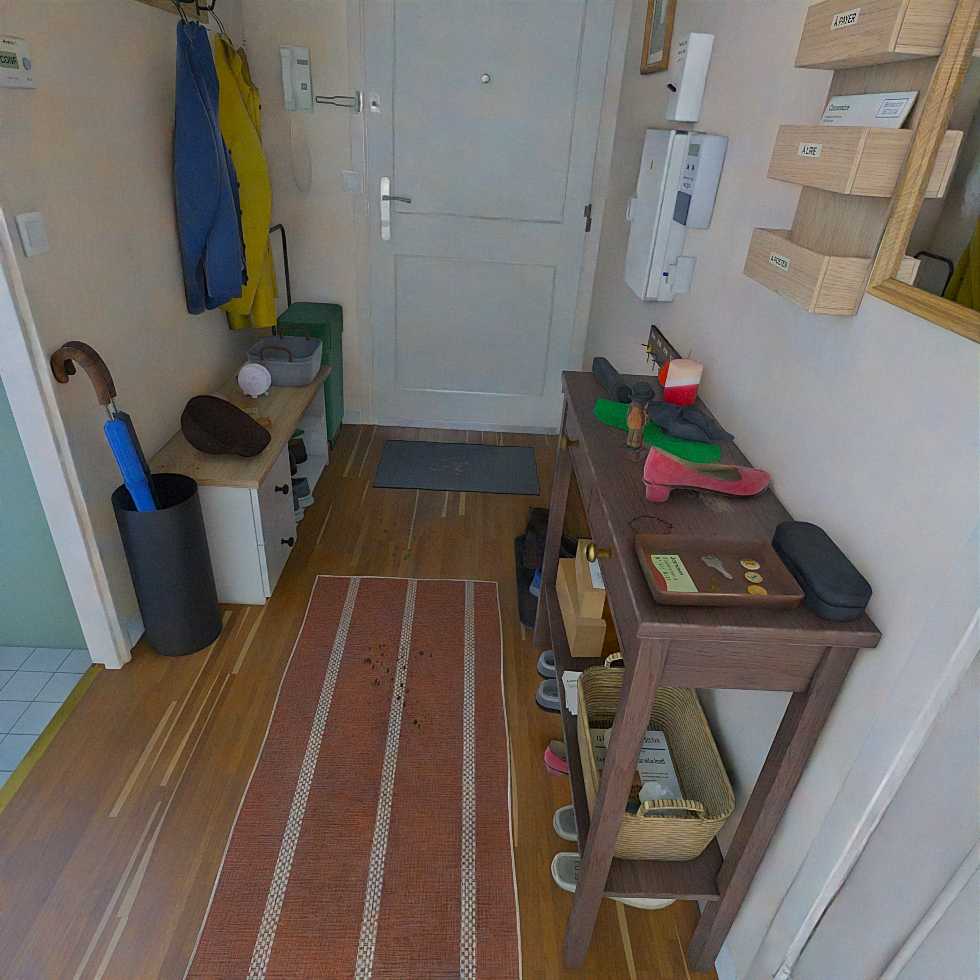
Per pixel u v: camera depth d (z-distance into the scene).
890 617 0.792
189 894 1.275
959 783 0.673
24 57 1.260
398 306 2.945
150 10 1.765
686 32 1.732
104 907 1.245
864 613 0.819
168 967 1.166
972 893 0.649
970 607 0.664
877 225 0.846
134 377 1.781
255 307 2.378
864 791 0.818
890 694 0.778
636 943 1.249
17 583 1.700
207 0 2.117
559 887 1.331
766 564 0.890
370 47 2.464
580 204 2.738
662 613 0.795
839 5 0.850
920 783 0.729
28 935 1.196
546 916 1.281
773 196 1.168
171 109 1.912
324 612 2.006
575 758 1.323
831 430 0.942
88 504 1.555
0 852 1.323
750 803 1.010
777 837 1.036
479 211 2.750
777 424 1.108
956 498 0.696
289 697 1.710
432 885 1.315
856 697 0.851
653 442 1.223
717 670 0.844
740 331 1.281
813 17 0.917
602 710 1.392
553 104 2.559
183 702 1.679
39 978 1.140
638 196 1.810
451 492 2.703
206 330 2.246
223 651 1.843
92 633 1.723
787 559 0.866
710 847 1.175
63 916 1.228
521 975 1.186
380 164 2.660
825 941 0.893
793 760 0.918
